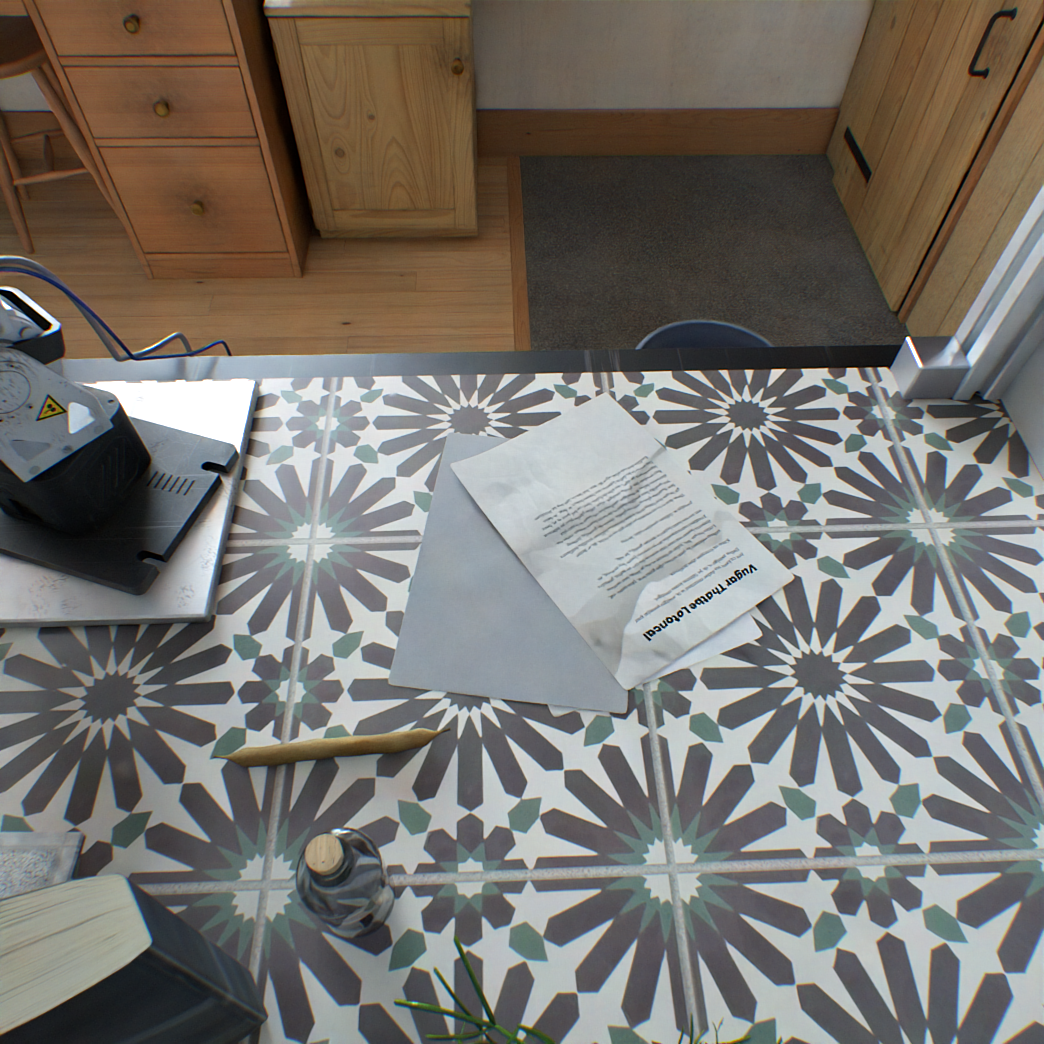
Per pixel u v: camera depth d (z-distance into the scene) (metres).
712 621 0.521
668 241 2.213
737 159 2.459
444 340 1.967
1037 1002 0.400
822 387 0.649
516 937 0.413
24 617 0.505
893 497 0.584
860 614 0.527
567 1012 0.394
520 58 2.233
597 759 0.468
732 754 0.471
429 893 0.425
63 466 0.491
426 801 0.453
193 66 1.663
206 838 0.439
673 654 0.507
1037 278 0.545
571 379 0.650
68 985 0.246
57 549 0.524
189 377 0.649
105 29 1.596
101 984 0.250
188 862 0.432
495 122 2.358
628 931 0.416
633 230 2.240
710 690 0.494
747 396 0.641
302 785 0.457
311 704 0.485
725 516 0.571
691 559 0.549
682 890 0.427
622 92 2.319
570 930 0.415
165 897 0.422
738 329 1.601
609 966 0.406
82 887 0.263
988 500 0.584
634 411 0.630
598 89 2.310
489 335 1.980
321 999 0.396
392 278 2.103
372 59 1.781
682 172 2.413
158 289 2.063
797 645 0.513
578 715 0.484
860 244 2.193
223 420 0.604
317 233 2.211
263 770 0.461
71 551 0.523
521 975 0.403
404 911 0.419
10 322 0.433
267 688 0.491
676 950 0.411
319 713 0.482
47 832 0.436
